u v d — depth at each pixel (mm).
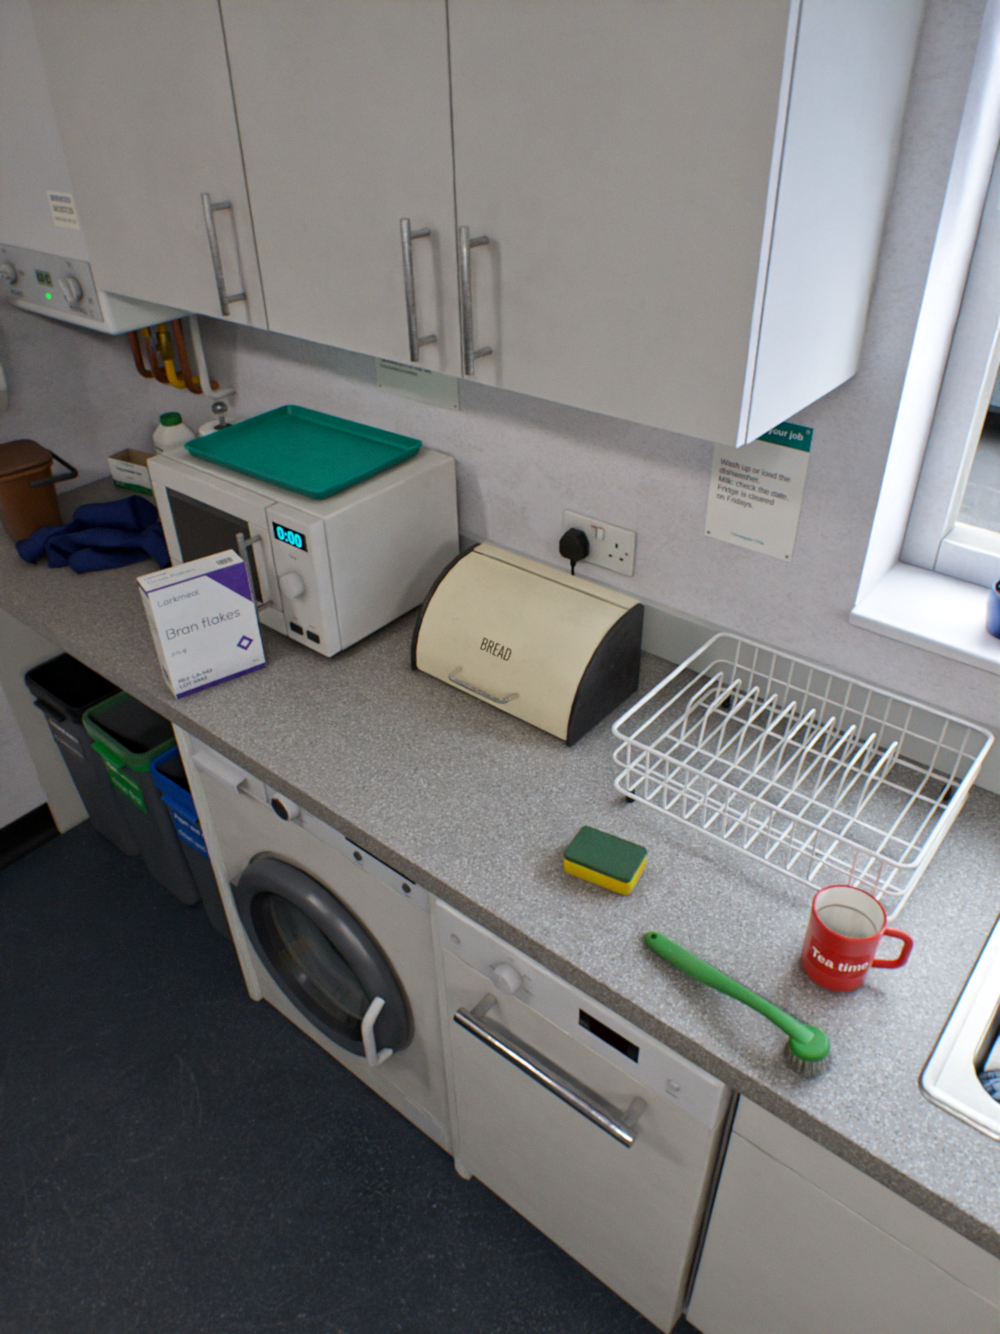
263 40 1161
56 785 2516
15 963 2229
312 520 1497
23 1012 2117
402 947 1515
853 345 1159
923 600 1370
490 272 1103
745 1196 1179
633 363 1035
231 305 1447
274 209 1288
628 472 1520
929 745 1371
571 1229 1525
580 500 1613
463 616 1535
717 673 1569
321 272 1286
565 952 1127
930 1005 1054
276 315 1389
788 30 786
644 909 1178
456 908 1233
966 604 1359
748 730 1465
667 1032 1050
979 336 1246
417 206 1127
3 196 1804
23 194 1753
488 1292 1632
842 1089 975
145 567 1941
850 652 1408
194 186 1374
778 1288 1232
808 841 1236
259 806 1626
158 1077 1982
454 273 1138
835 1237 1094
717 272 925
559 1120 1367
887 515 1330
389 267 1201
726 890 1201
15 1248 1700
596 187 966
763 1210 1167
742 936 1140
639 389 1045
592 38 896
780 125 832
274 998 2074
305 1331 1586
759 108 829
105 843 2554
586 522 1614
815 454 1300
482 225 1079
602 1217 1427
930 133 1034
